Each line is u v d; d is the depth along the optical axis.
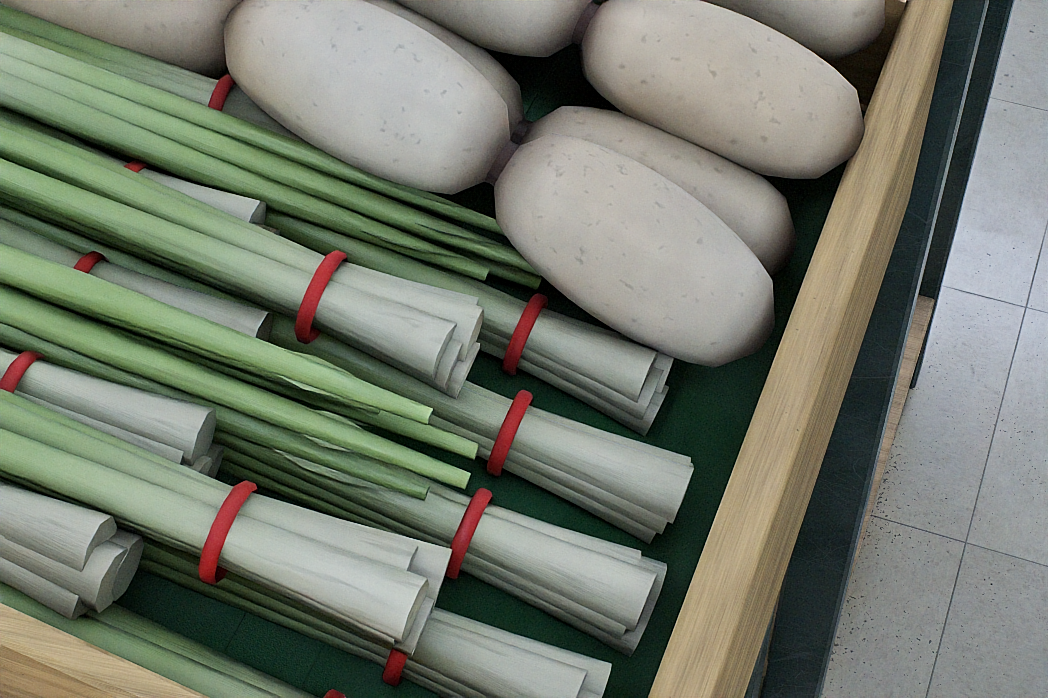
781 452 0.647
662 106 0.734
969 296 1.792
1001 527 1.605
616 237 0.677
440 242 0.720
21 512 0.586
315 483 0.653
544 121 0.748
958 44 0.896
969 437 1.673
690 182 0.730
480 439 0.682
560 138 0.695
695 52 0.724
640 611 0.634
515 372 0.716
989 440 1.671
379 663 0.630
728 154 0.742
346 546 0.594
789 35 0.789
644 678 0.654
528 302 0.712
